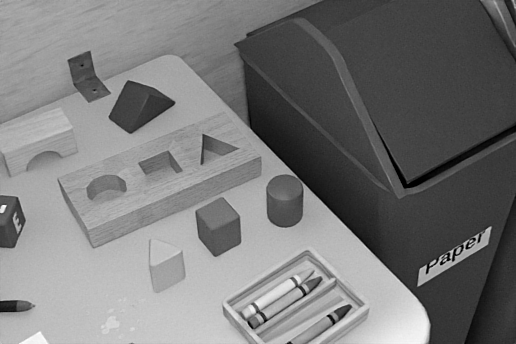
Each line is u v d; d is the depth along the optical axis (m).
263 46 0.989
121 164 0.966
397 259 0.981
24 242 0.937
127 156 0.974
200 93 1.089
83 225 0.922
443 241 1.010
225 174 0.959
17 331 0.862
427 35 0.934
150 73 1.117
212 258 0.916
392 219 0.929
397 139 0.893
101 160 0.971
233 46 1.227
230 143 0.984
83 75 1.104
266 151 1.019
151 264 0.856
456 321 1.201
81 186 0.946
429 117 0.910
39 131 0.993
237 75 1.267
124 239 0.936
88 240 0.932
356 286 0.887
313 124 0.961
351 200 0.976
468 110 0.925
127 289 0.892
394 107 0.901
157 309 0.875
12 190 0.988
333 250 0.919
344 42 0.905
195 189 0.949
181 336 0.853
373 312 0.866
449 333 1.215
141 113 1.037
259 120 1.094
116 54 1.117
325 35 0.901
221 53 1.222
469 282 1.137
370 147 0.885
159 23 1.126
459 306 1.171
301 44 0.913
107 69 1.123
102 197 0.967
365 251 0.917
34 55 1.047
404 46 0.923
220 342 0.847
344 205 0.997
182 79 1.108
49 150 1.001
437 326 1.172
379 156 0.881
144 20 1.109
